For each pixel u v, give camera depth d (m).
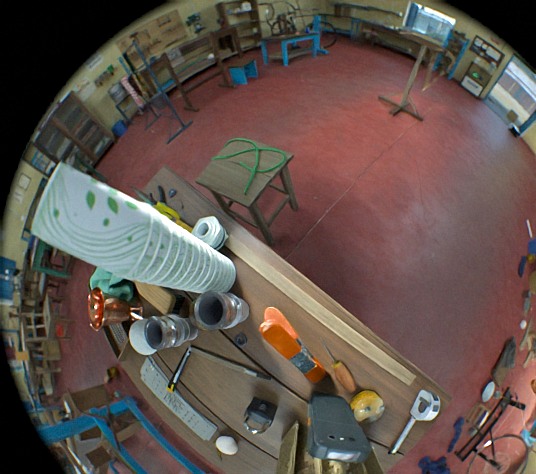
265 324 0.246
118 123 1.384
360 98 1.450
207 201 0.384
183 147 1.362
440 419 0.962
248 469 0.285
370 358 0.323
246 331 0.340
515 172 1.364
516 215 1.233
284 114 1.390
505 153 1.427
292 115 1.385
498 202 1.249
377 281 1.135
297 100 1.435
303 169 1.267
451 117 1.471
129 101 1.244
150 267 0.143
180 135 1.404
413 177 1.260
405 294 1.120
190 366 0.328
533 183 1.369
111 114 1.124
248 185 0.689
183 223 0.355
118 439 0.513
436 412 0.250
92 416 0.429
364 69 1.641
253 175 0.691
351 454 0.147
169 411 0.308
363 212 1.207
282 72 1.597
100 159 1.520
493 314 1.078
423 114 1.436
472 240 1.177
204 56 1.545
